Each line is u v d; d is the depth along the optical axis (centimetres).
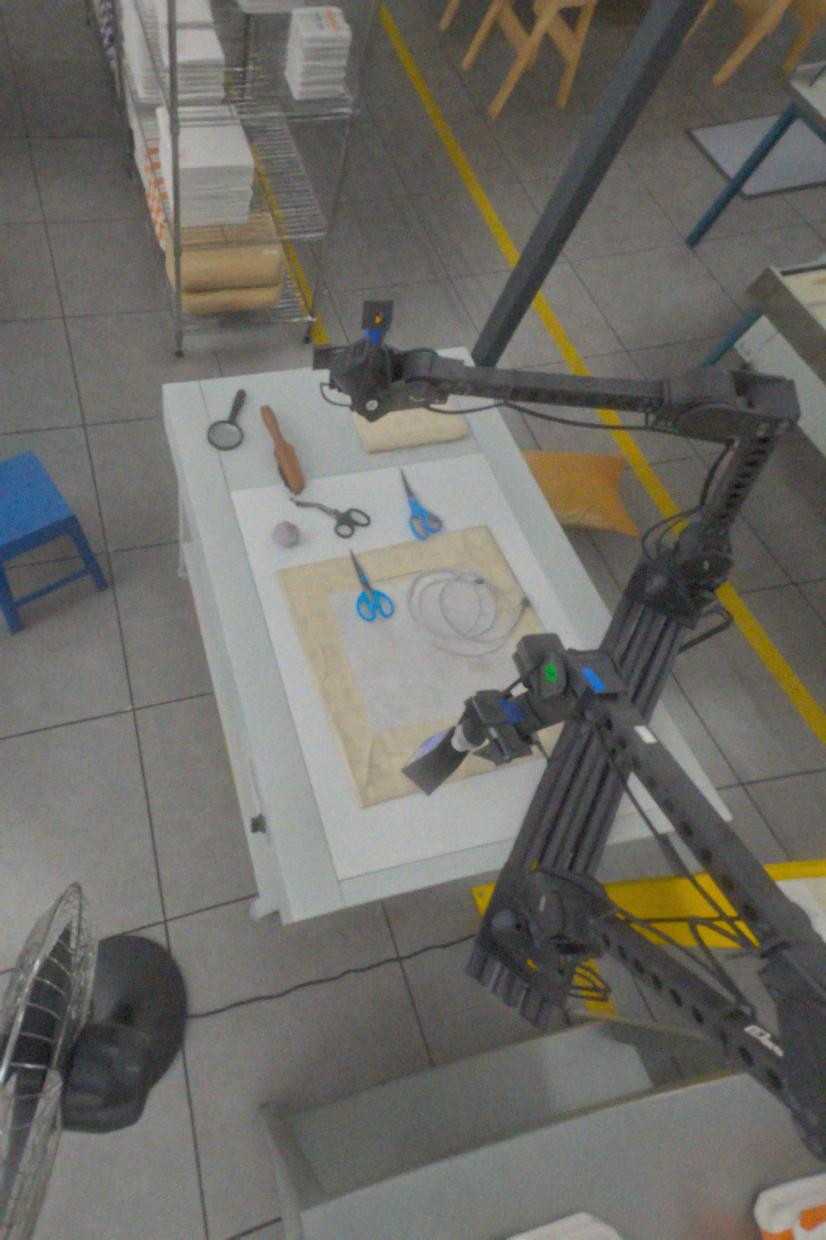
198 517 149.0
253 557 145.4
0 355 284.7
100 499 255.8
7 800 203.2
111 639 229.4
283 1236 167.5
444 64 414.6
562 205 149.3
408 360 108.1
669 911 132.5
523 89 408.4
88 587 237.9
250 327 306.1
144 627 232.5
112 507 254.6
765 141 315.8
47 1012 93.0
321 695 131.6
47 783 206.2
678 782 78.9
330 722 129.2
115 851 199.1
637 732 83.9
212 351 297.2
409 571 146.9
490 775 127.6
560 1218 101.3
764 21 399.3
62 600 234.7
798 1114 65.4
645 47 127.5
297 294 301.0
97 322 298.8
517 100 403.2
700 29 445.0
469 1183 101.7
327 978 189.2
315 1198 101.6
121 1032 95.6
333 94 227.5
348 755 126.6
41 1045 93.8
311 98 226.6
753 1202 104.8
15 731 212.6
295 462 153.8
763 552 269.6
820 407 282.2
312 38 214.1
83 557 217.7
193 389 166.5
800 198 375.0
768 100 414.2
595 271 341.2
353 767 125.6
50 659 224.3
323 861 118.0
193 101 218.9
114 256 319.2
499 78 411.8
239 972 188.3
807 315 245.9
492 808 124.9
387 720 130.5
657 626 142.3
